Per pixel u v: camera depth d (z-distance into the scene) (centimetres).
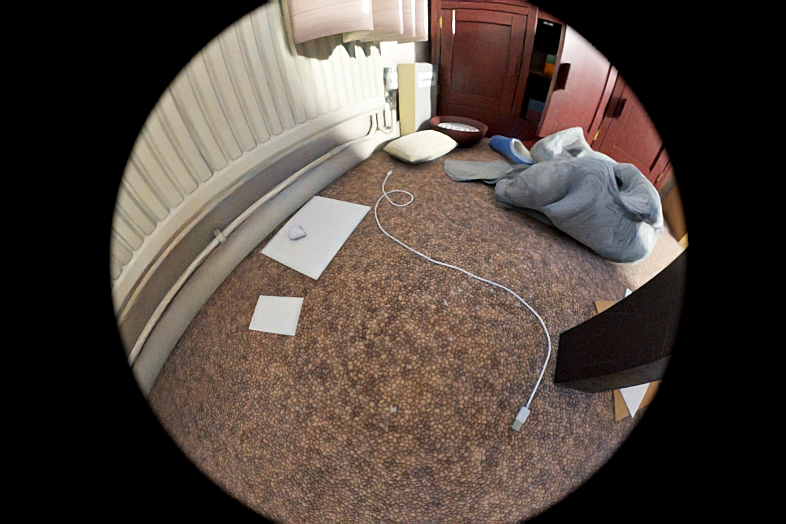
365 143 57.9
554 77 30.9
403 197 46.9
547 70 41.1
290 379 23.2
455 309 29.2
